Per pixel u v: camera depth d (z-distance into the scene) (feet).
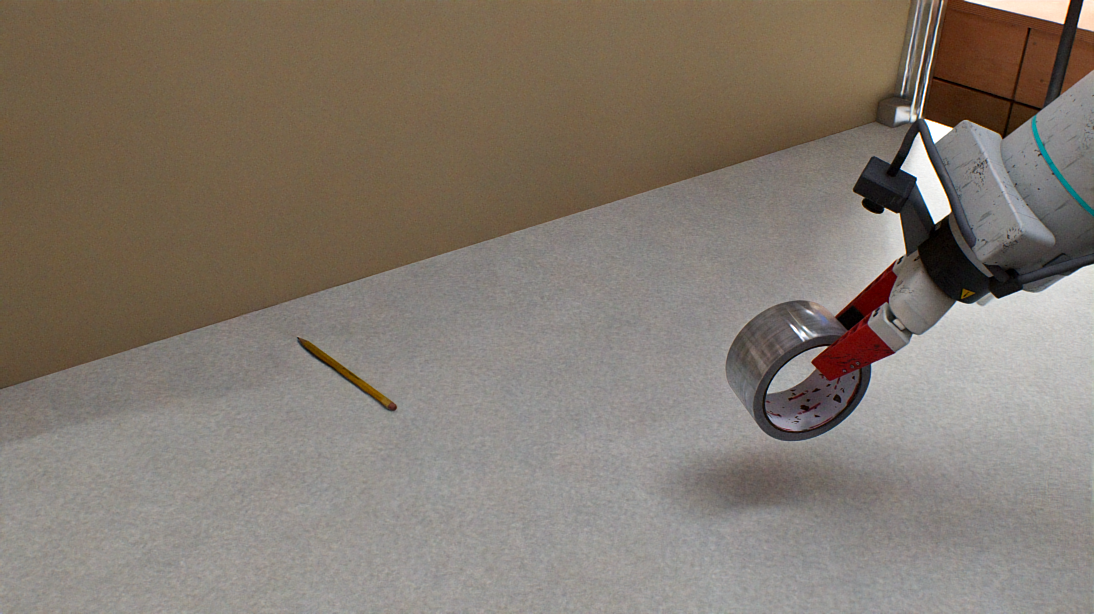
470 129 4.186
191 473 3.115
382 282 4.135
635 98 4.654
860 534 2.935
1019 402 3.500
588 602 2.699
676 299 4.057
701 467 3.178
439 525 2.939
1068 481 3.149
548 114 4.394
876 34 5.497
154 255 3.604
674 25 4.619
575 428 3.336
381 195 4.059
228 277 3.807
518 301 4.024
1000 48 5.818
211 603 2.675
